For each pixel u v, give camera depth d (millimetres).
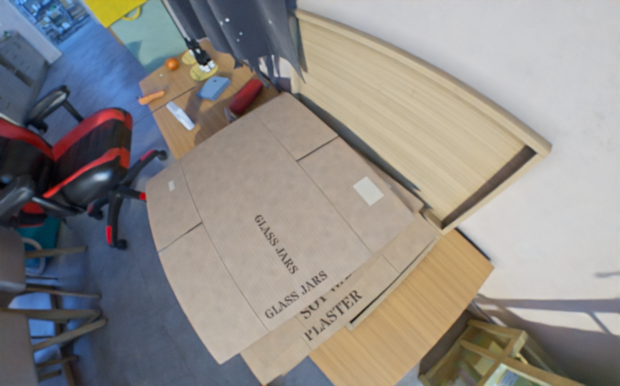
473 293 405
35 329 808
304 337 333
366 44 298
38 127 686
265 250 358
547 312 361
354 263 354
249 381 697
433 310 404
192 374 714
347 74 391
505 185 255
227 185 411
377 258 365
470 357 539
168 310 829
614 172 148
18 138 588
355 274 358
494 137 250
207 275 340
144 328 801
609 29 93
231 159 443
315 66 443
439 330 386
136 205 1072
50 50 2748
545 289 334
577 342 315
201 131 672
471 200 337
